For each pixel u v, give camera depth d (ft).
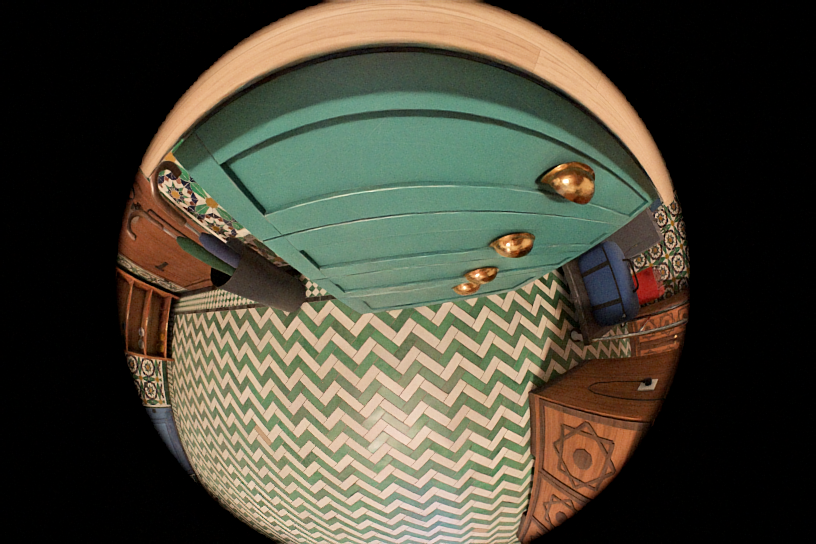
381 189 0.444
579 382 1.688
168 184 0.570
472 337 2.649
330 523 1.160
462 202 0.527
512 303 2.845
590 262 2.187
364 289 1.309
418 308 2.816
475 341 2.625
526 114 0.223
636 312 1.316
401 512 1.440
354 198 0.457
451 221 0.626
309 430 2.037
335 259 0.831
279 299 2.189
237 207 0.350
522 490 1.427
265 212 0.429
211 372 2.163
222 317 2.629
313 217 0.492
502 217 0.619
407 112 0.261
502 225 0.675
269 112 0.174
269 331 2.605
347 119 0.257
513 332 2.661
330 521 1.192
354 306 1.778
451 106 0.234
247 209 0.373
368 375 2.436
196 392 1.886
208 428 1.601
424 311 2.800
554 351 2.496
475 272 1.207
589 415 0.949
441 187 0.458
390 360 2.526
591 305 2.222
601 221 0.643
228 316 2.648
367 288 1.312
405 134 0.313
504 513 1.194
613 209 0.526
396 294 1.536
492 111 0.234
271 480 1.458
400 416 2.211
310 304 2.808
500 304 2.840
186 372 2.005
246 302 2.776
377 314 2.775
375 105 0.224
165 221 0.832
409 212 0.554
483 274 1.194
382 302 1.878
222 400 1.983
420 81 0.185
